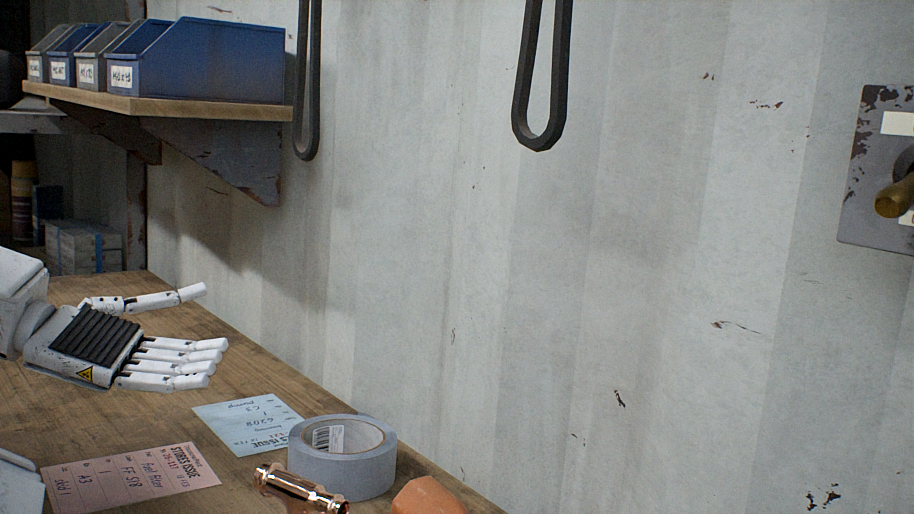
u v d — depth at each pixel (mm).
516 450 781
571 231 723
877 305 515
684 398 607
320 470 757
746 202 554
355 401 1006
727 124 562
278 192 1117
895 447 519
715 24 574
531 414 769
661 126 647
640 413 675
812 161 518
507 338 766
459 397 830
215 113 982
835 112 508
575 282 729
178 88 969
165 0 1502
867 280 516
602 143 697
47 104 1728
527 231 741
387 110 922
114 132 1441
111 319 788
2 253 747
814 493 550
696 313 593
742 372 566
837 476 542
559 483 768
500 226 760
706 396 591
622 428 702
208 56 984
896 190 392
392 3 898
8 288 710
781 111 530
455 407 836
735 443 575
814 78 511
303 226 1148
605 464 721
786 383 546
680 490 616
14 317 720
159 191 1583
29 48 2386
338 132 987
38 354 726
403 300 953
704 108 585
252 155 1082
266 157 1095
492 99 757
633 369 687
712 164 574
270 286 1190
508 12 731
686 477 610
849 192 450
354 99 953
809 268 529
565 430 756
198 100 988
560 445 761
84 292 1408
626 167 678
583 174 710
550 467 769
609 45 683
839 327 527
